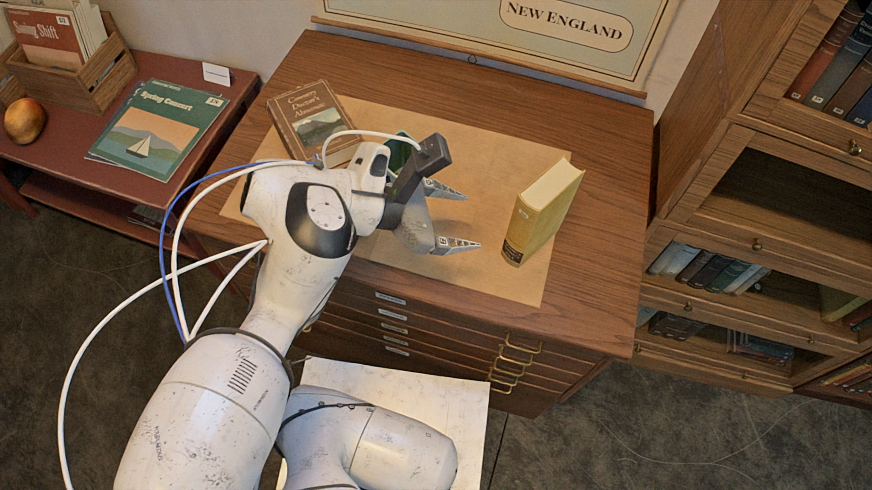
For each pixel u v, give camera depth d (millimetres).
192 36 1433
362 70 1209
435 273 938
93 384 1606
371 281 930
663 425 1618
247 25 1338
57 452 1469
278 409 411
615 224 1010
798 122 721
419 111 1145
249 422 374
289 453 589
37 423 1512
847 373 1442
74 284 1796
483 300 919
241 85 1443
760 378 1561
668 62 1060
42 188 1832
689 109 966
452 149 1087
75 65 1281
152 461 318
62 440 365
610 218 1017
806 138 737
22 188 1829
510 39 1117
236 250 565
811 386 1572
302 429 600
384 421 632
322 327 1327
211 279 1838
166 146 1310
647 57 1040
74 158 1295
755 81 690
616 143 1120
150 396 1603
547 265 954
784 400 1655
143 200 1230
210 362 389
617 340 886
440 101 1163
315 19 1218
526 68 1206
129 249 1886
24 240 1883
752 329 1305
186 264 1865
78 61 1266
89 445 1496
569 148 1106
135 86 1434
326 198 598
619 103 1186
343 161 1055
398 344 1247
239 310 1782
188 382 371
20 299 1746
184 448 330
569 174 820
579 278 947
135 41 1520
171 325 1739
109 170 1276
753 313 1246
